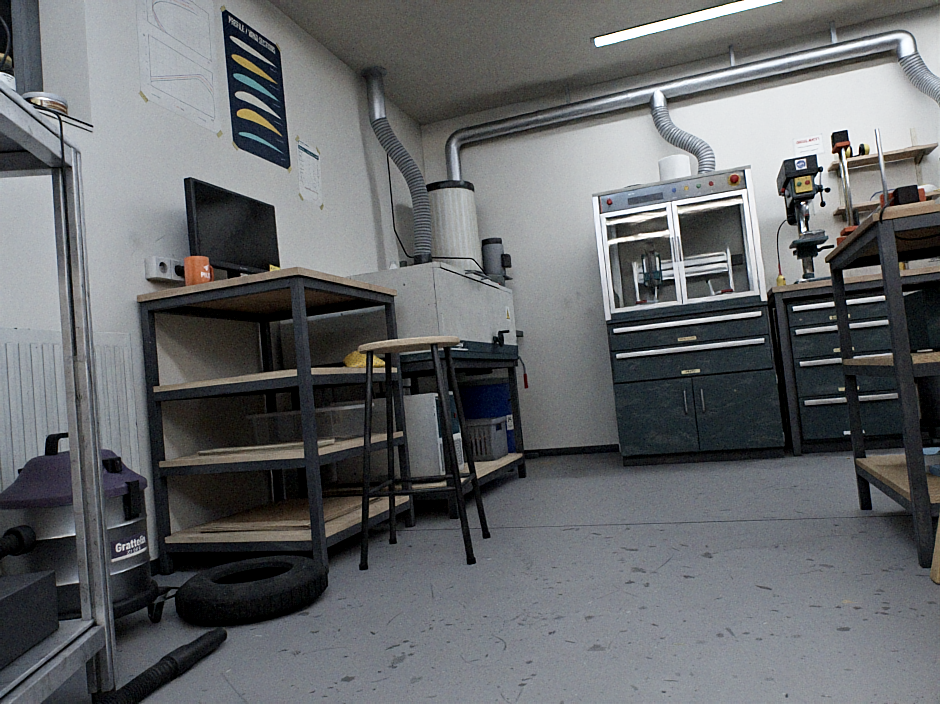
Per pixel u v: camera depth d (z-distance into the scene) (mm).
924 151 3735
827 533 1893
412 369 2730
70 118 2071
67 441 1829
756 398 3413
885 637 1173
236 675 1295
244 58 2965
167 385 2185
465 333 2917
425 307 2705
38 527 1451
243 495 2647
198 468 2139
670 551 1875
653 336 3586
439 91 4360
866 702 963
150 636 1577
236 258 2488
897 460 2016
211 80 2737
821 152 4023
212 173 2684
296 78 3358
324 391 3083
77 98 2177
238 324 2734
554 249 4550
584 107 4352
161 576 2168
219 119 2759
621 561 1825
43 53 2232
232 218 2492
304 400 2016
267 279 2054
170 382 2353
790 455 3457
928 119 3844
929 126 3842
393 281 2754
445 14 3467
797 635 1222
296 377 2026
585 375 4468
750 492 2597
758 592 1471
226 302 2404
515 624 1427
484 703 1083
